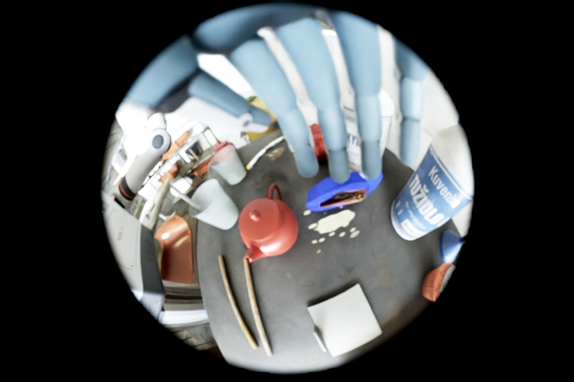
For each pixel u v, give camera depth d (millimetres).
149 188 2798
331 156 67
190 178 1996
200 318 177
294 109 51
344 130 55
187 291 239
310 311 110
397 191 188
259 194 287
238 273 176
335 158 65
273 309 124
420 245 104
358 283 120
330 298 119
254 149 438
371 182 185
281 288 148
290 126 57
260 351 56
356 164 218
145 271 69
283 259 181
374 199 199
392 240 140
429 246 90
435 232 94
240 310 124
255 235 134
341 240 175
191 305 179
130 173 128
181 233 1059
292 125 56
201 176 2099
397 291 79
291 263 174
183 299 182
